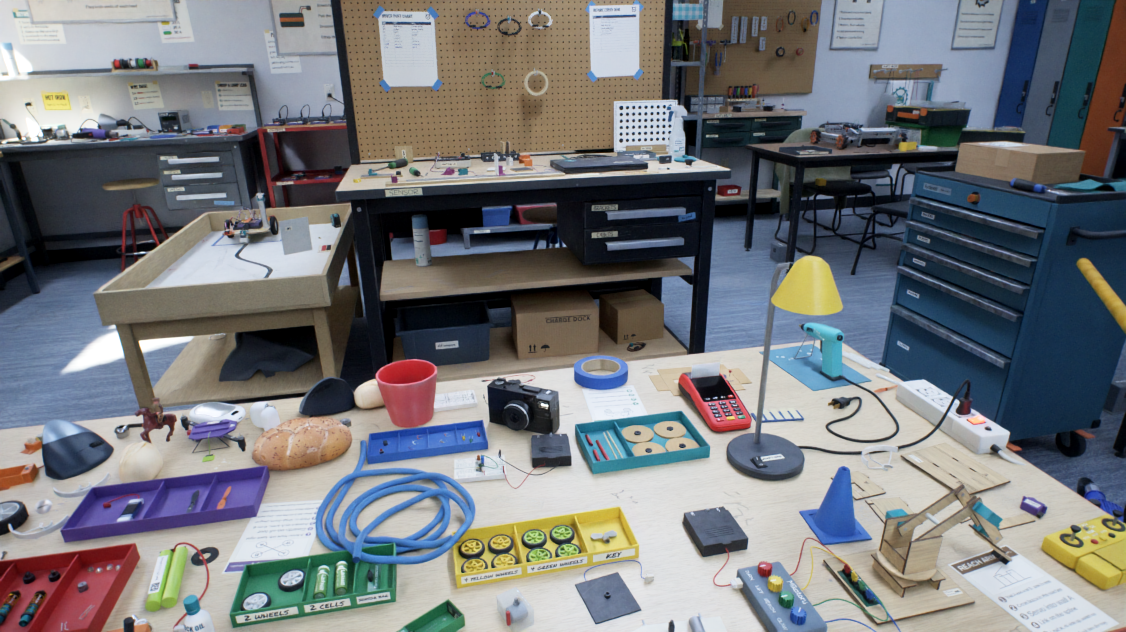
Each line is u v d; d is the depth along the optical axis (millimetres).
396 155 2696
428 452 1097
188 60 4484
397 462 1086
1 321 3633
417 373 1237
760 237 5060
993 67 5816
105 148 4007
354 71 2593
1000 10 5623
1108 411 2482
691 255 2554
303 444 1061
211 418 1191
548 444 1095
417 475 1028
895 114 4328
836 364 1329
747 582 794
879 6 5383
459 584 818
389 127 2698
